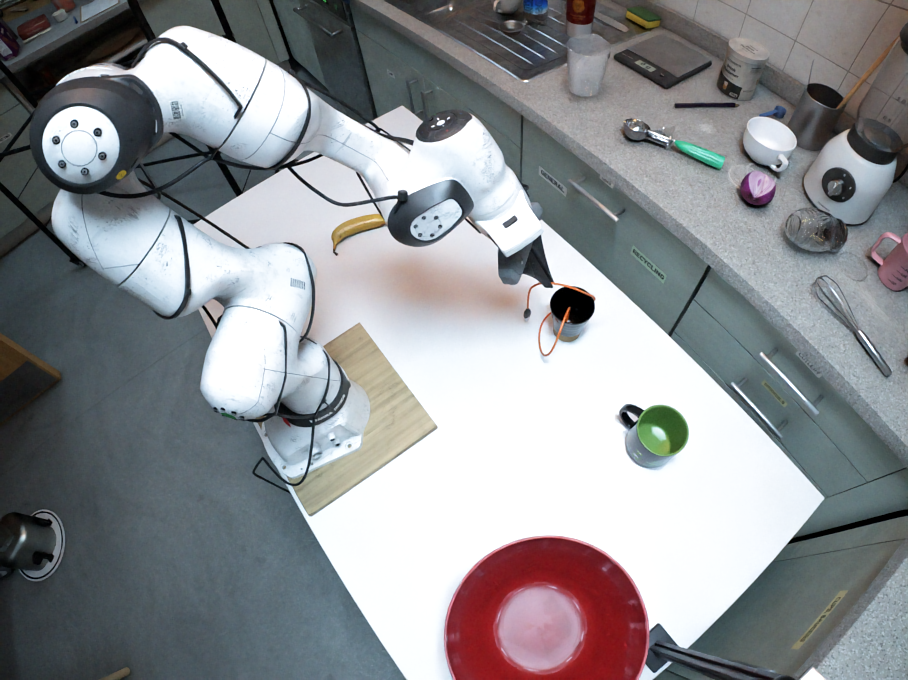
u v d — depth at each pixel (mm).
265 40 2544
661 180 931
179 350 1934
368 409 922
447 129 546
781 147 922
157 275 479
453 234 1130
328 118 557
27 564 1432
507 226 635
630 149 980
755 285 798
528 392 931
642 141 990
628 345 956
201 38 389
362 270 1106
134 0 1100
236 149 458
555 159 1156
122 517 1608
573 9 1139
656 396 900
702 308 994
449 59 1234
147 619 1424
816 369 780
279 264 616
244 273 562
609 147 988
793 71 984
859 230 835
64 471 1715
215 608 1438
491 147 578
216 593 1462
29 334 2090
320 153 612
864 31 791
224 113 420
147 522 1594
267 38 2541
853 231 835
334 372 777
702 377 907
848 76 872
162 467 1693
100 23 1897
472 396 938
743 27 1026
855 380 694
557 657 704
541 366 953
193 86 393
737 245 841
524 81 1124
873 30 777
